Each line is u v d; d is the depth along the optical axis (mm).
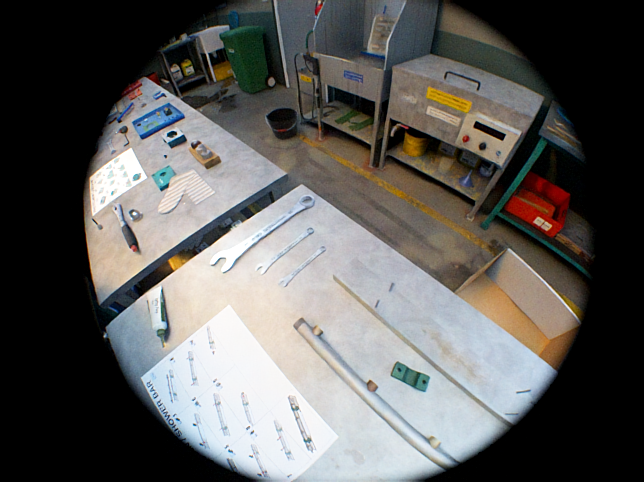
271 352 455
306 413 389
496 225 1713
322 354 431
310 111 2835
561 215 1410
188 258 1330
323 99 3021
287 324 489
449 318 489
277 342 467
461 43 1522
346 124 2176
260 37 2757
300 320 471
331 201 1887
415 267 565
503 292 1385
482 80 1324
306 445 357
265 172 793
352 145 2359
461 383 386
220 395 403
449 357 435
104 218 687
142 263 581
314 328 463
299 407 395
